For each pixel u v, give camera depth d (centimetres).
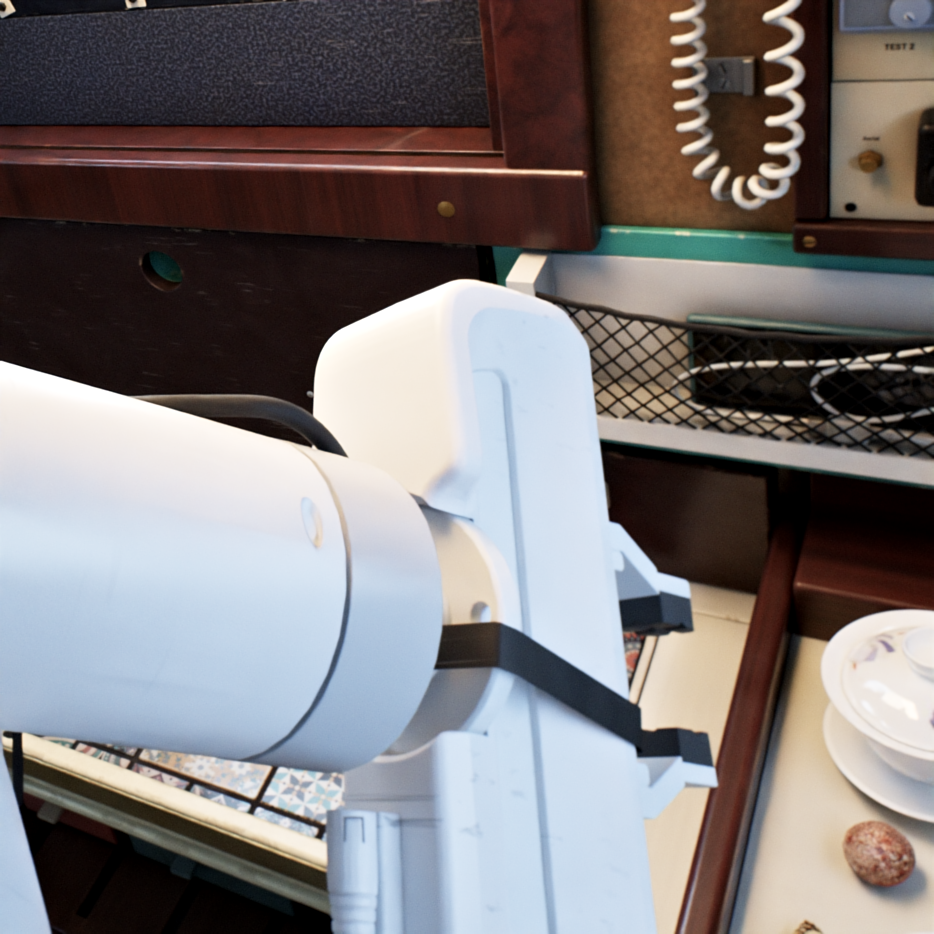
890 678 68.9
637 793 32.3
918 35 64.8
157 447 26.0
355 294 94.1
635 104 76.5
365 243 91.0
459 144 85.5
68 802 95.8
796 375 74.0
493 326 35.1
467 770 29.4
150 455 25.7
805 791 72.7
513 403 35.0
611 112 77.5
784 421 78.6
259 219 94.2
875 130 68.4
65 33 102.3
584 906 29.9
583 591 33.8
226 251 98.7
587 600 33.7
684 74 73.9
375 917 28.7
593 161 78.8
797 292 76.4
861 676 70.0
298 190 90.8
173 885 114.9
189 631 24.9
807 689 78.2
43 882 118.8
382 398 34.3
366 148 88.8
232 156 94.1
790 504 85.7
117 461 25.0
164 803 86.2
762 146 73.7
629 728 32.6
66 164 102.0
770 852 70.3
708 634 87.7
